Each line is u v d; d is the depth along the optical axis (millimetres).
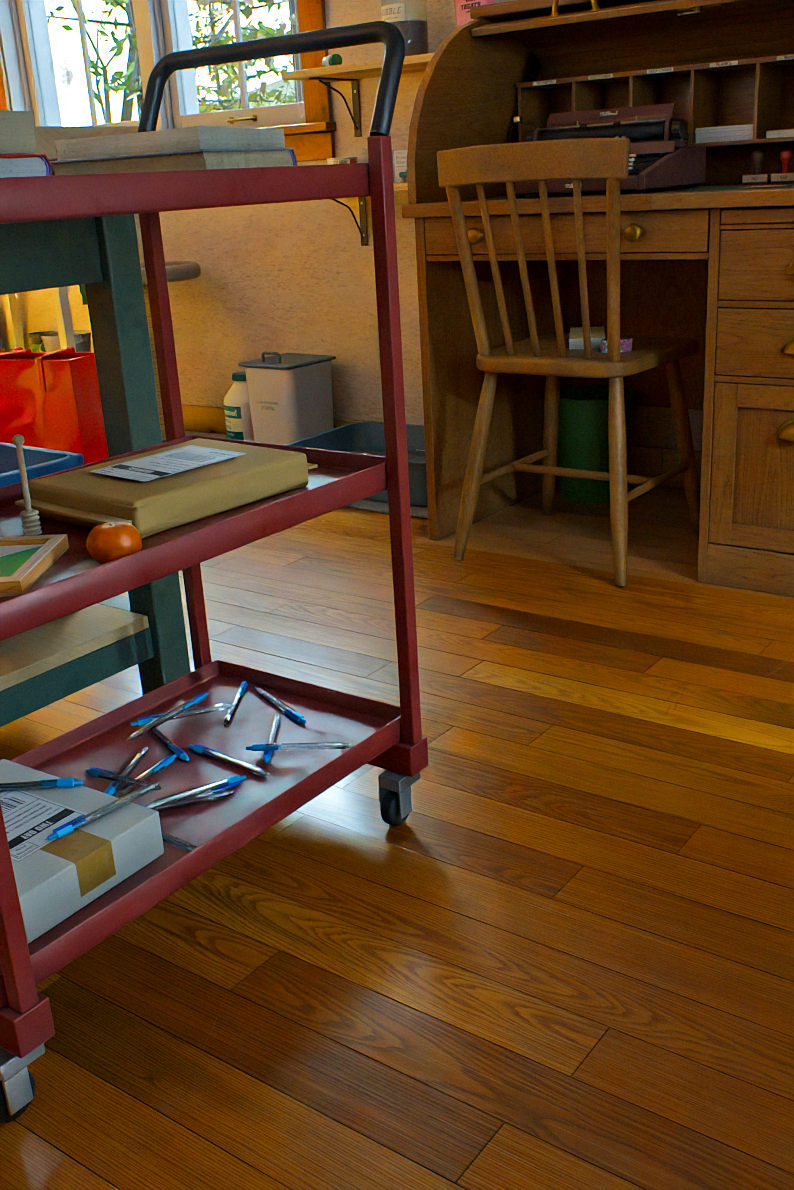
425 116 2485
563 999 1227
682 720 1823
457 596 2413
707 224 2178
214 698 1679
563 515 2932
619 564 2396
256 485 1354
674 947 1298
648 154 2405
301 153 3491
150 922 1395
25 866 1183
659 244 2243
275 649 2192
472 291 2434
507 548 2701
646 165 2393
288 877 1470
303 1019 1219
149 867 1269
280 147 1293
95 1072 1162
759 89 2421
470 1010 1218
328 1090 1122
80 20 3976
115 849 1228
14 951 1050
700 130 2521
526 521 2900
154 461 1385
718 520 2346
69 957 1133
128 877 1253
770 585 2324
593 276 3035
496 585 2464
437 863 1482
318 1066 1153
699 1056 1138
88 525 1287
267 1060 1165
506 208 2376
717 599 2316
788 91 2517
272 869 1489
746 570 2344
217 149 1192
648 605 2304
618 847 1494
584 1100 1093
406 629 1480
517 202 2358
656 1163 1019
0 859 1021
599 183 2320
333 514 3056
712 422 2292
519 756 1740
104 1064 1172
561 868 1456
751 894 1383
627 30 2576
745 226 2139
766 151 2580
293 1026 1210
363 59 3287
